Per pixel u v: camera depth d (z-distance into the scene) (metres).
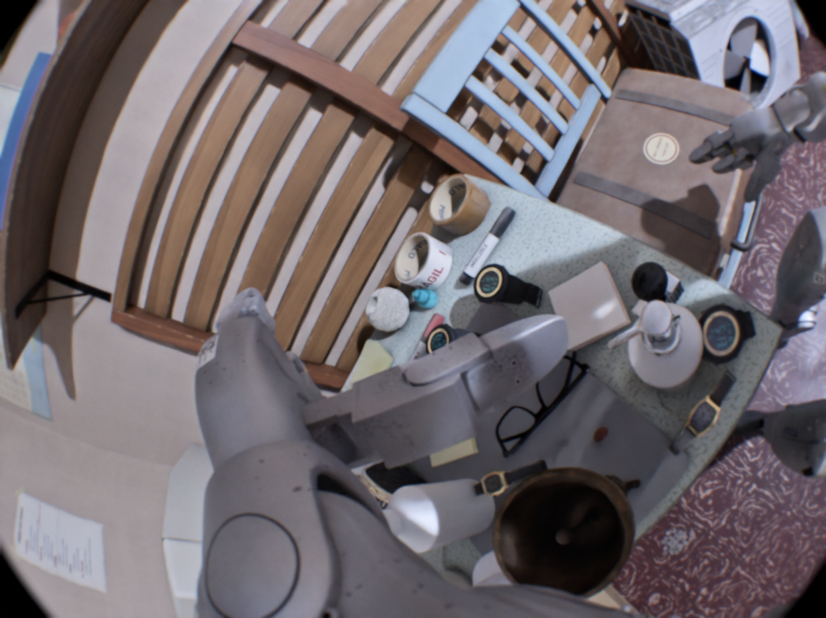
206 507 0.063
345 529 0.057
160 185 0.463
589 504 0.190
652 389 0.275
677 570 0.519
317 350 0.772
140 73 0.341
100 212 0.418
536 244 0.435
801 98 0.096
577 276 0.362
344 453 0.112
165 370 0.633
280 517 0.055
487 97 0.521
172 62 0.368
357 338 0.807
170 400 0.669
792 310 0.273
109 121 0.350
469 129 0.689
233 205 0.549
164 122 0.421
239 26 0.368
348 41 0.490
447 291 0.538
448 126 0.515
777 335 0.177
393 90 0.608
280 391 0.105
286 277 0.698
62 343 0.447
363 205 0.708
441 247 0.536
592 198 0.518
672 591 0.488
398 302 0.559
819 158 0.372
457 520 0.305
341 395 0.114
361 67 0.527
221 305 0.648
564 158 0.635
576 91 0.745
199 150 0.472
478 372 0.106
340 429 0.114
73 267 0.418
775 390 0.499
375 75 0.546
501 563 0.160
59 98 0.190
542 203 0.443
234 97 0.456
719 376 0.221
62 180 0.326
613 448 0.283
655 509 0.225
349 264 0.713
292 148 0.577
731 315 0.186
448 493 0.327
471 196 0.489
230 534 0.050
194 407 0.713
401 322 0.570
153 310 0.549
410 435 0.104
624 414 0.287
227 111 0.463
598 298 0.334
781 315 0.322
